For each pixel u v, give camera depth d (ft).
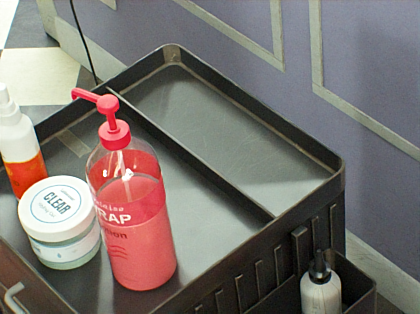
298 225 4.652
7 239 4.693
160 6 7.961
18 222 4.757
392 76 6.164
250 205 4.614
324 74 6.714
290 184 4.752
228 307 4.612
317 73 6.733
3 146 4.554
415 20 5.728
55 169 4.963
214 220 4.650
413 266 7.134
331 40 6.450
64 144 5.073
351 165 7.054
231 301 4.603
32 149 4.601
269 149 4.915
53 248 4.424
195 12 7.546
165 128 5.080
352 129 6.806
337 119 6.881
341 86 6.637
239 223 4.624
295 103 7.186
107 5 8.683
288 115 7.348
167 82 5.306
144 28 8.377
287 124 4.875
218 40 7.548
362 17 6.082
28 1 10.420
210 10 7.405
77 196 4.462
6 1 10.456
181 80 5.306
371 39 6.129
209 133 5.027
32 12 10.291
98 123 5.150
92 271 4.521
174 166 4.900
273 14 6.762
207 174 4.792
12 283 4.969
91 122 5.160
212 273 4.343
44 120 5.028
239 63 7.491
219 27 7.394
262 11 6.883
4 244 4.544
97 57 9.302
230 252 4.361
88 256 4.537
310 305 4.681
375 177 6.902
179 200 4.752
